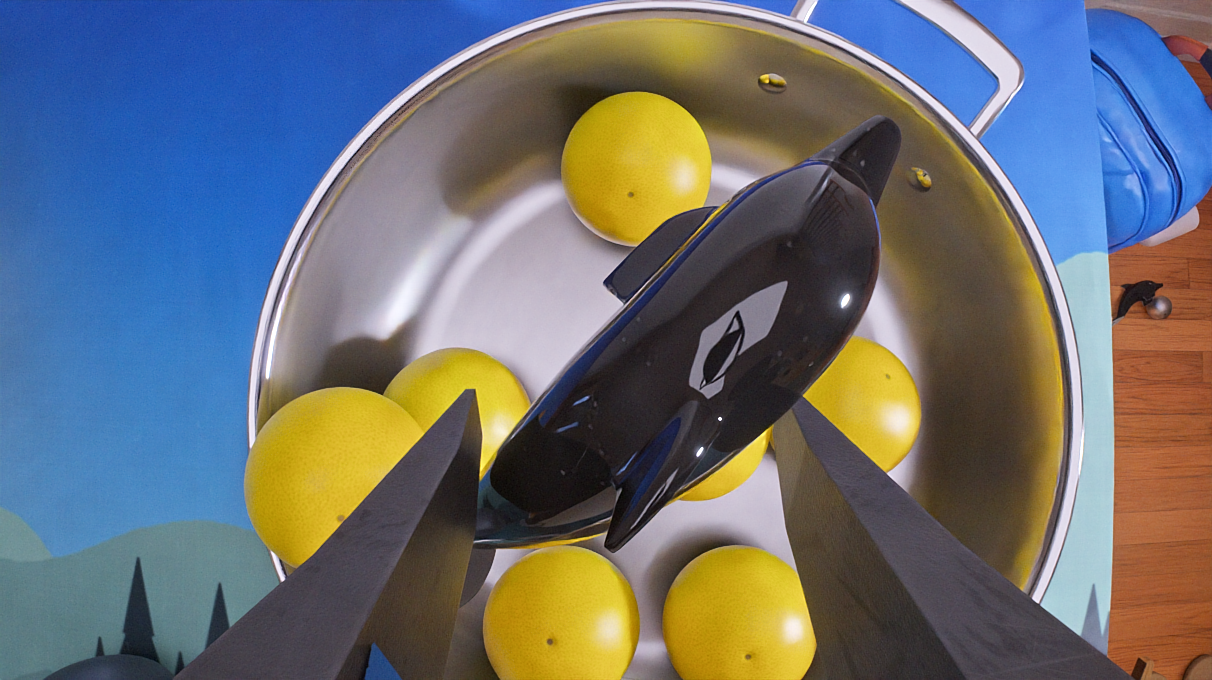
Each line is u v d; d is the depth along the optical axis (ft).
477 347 1.079
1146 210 2.572
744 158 1.092
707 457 0.297
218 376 1.078
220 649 0.212
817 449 0.309
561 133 1.058
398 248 1.019
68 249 1.091
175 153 1.107
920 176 0.954
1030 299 0.886
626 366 0.296
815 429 0.322
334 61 1.124
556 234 1.095
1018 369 0.924
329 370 0.959
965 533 0.964
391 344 1.052
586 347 0.323
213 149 1.108
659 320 0.292
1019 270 0.890
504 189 1.080
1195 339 3.858
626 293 0.381
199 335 1.083
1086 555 1.076
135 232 1.095
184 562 1.052
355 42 1.127
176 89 1.116
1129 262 3.890
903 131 0.924
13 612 1.038
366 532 0.263
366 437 0.720
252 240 1.097
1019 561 0.859
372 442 0.720
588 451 0.303
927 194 0.972
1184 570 3.740
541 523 0.334
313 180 1.106
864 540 0.264
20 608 1.039
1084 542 1.077
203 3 1.130
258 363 0.832
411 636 0.268
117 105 1.112
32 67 1.116
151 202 1.099
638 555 1.056
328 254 0.895
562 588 0.867
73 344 1.078
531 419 0.333
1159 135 2.462
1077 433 0.840
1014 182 1.126
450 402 0.873
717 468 0.313
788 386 0.291
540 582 0.876
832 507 0.291
